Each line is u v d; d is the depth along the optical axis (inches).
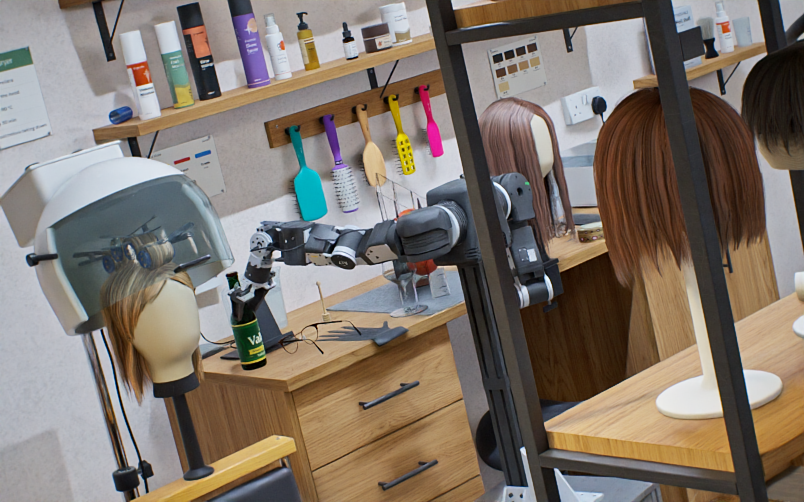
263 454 129.84
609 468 73.34
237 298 143.37
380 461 148.49
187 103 152.79
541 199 156.88
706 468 70.11
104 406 135.57
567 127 193.82
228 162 162.80
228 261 128.07
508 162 156.53
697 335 75.47
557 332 183.19
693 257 65.90
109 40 153.95
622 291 173.69
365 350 146.35
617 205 72.98
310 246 139.44
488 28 70.82
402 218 132.59
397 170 176.92
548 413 166.68
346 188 169.09
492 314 138.48
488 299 138.16
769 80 79.05
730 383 66.42
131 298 122.08
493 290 75.67
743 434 66.80
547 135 157.33
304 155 166.44
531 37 189.71
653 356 173.61
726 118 71.50
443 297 157.35
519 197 141.39
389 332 148.32
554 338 183.85
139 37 148.46
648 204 71.44
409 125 178.01
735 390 66.46
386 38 167.64
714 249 65.59
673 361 83.44
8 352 147.51
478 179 74.31
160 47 152.07
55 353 150.53
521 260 141.11
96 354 134.94
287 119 166.59
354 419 146.55
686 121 64.48
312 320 161.22
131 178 120.68
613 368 178.18
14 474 147.90
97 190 119.94
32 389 149.04
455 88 73.53
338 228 140.43
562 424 77.56
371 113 173.67
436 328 152.83
